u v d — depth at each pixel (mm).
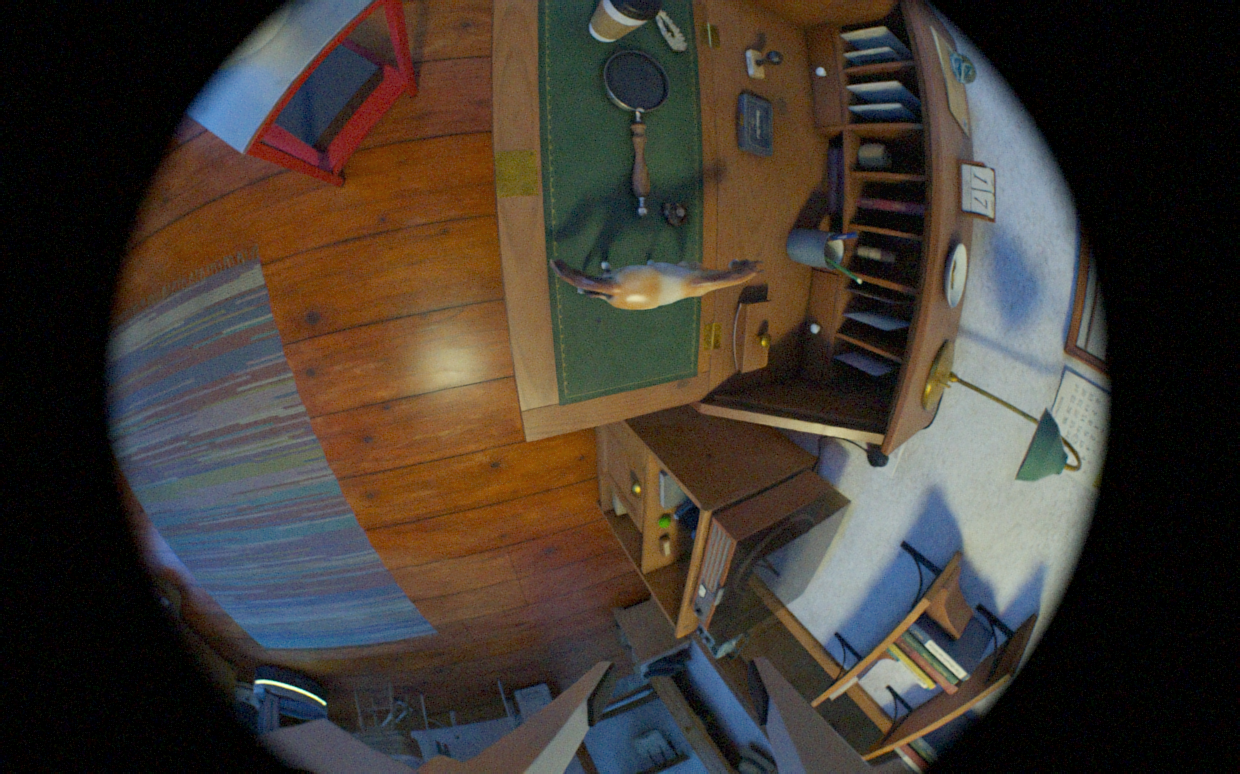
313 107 519
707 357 615
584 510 1694
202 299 694
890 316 614
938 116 264
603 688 89
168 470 752
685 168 464
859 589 804
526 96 350
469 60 793
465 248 1060
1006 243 354
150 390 639
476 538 1517
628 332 537
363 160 811
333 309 951
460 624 1718
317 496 1133
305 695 1271
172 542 802
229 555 997
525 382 505
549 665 2266
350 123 648
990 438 455
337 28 259
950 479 552
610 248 475
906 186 447
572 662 2362
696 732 1667
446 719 2077
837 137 512
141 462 652
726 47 395
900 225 548
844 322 623
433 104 822
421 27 669
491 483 1436
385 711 1897
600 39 336
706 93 423
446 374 1195
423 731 1925
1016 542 371
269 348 883
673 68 390
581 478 1606
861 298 622
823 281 618
